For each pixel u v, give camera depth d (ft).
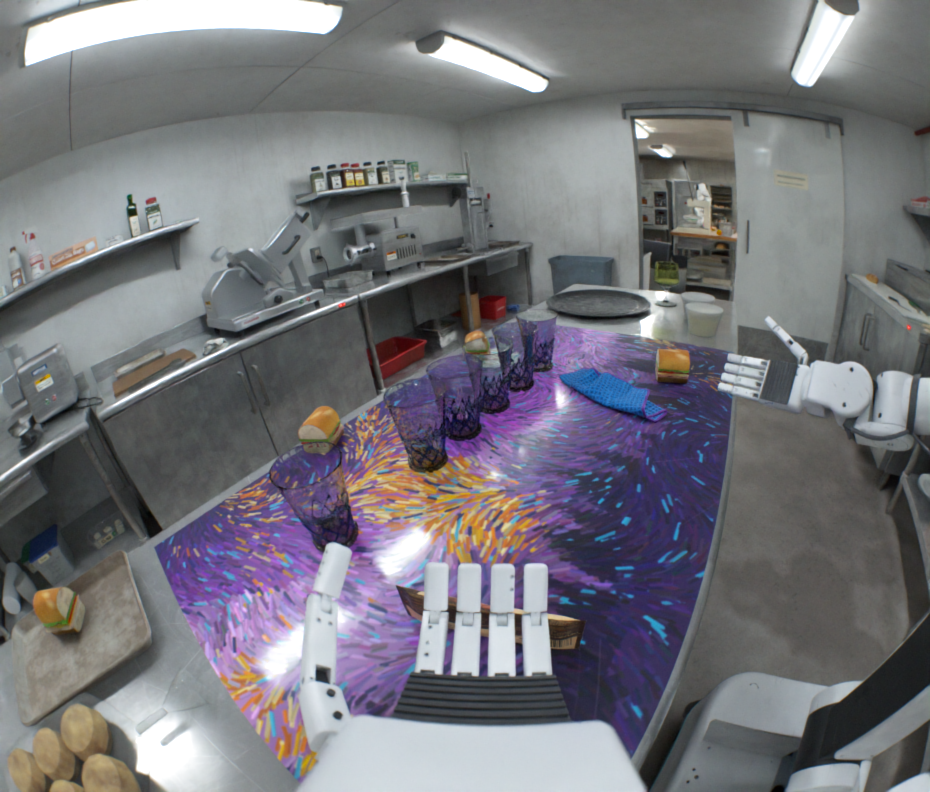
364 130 8.614
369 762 0.167
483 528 1.612
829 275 6.434
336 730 0.341
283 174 7.293
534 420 2.340
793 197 6.293
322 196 7.346
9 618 2.181
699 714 1.726
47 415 3.533
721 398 2.239
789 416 6.370
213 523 1.751
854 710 0.600
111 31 1.317
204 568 1.460
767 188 6.661
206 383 4.974
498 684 0.484
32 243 3.088
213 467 5.240
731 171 19.360
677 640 0.975
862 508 3.747
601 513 1.582
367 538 1.624
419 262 9.393
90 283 4.579
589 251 10.798
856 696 0.654
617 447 1.981
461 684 0.485
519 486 1.827
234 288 6.070
